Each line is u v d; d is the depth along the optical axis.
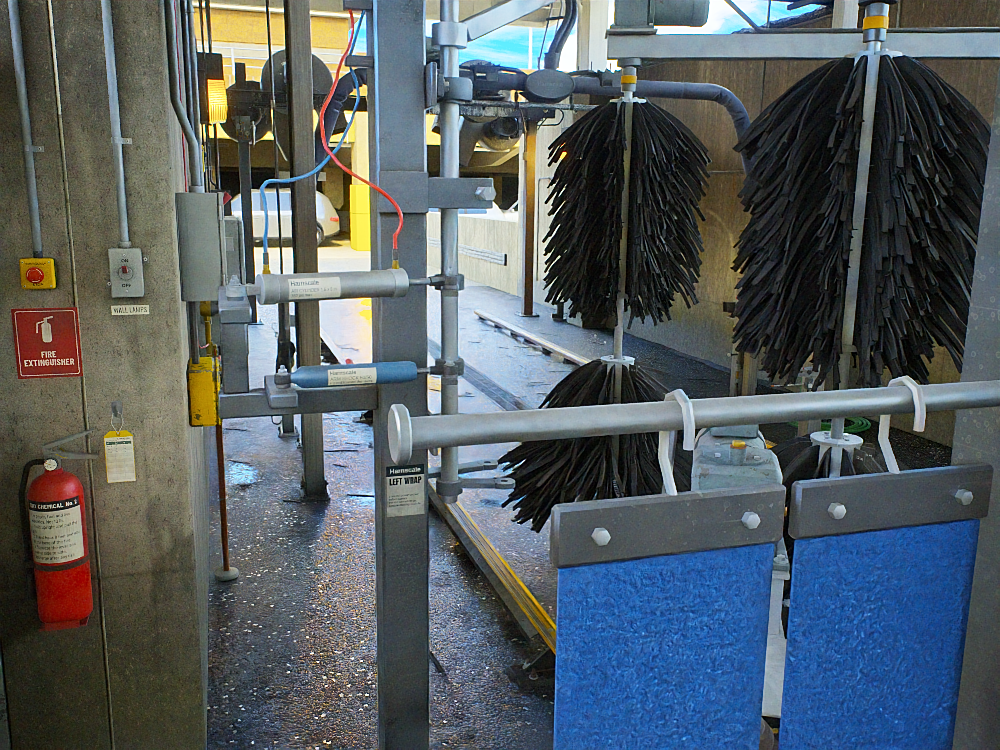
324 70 11.168
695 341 9.325
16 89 2.171
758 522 0.440
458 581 3.919
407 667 1.962
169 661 2.562
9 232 2.226
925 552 0.487
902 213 2.420
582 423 0.403
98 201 2.272
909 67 2.536
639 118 3.830
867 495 0.464
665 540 0.432
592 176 3.873
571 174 3.854
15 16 2.116
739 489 0.441
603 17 10.803
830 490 0.456
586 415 0.404
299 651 3.310
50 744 2.507
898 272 2.434
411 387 1.838
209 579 3.911
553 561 0.418
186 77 3.570
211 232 2.518
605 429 0.408
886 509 0.469
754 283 2.639
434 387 7.800
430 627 3.503
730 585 0.452
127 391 2.383
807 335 2.730
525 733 2.827
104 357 2.349
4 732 2.459
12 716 2.461
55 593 2.291
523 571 4.031
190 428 2.699
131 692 2.547
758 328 2.942
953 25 5.936
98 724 2.537
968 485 0.483
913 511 0.475
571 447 4.054
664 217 3.910
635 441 4.062
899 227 2.460
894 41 3.822
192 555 2.524
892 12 6.450
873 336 2.477
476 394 7.550
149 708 2.572
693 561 0.442
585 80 6.026
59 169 2.232
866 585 0.479
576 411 0.405
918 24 6.223
